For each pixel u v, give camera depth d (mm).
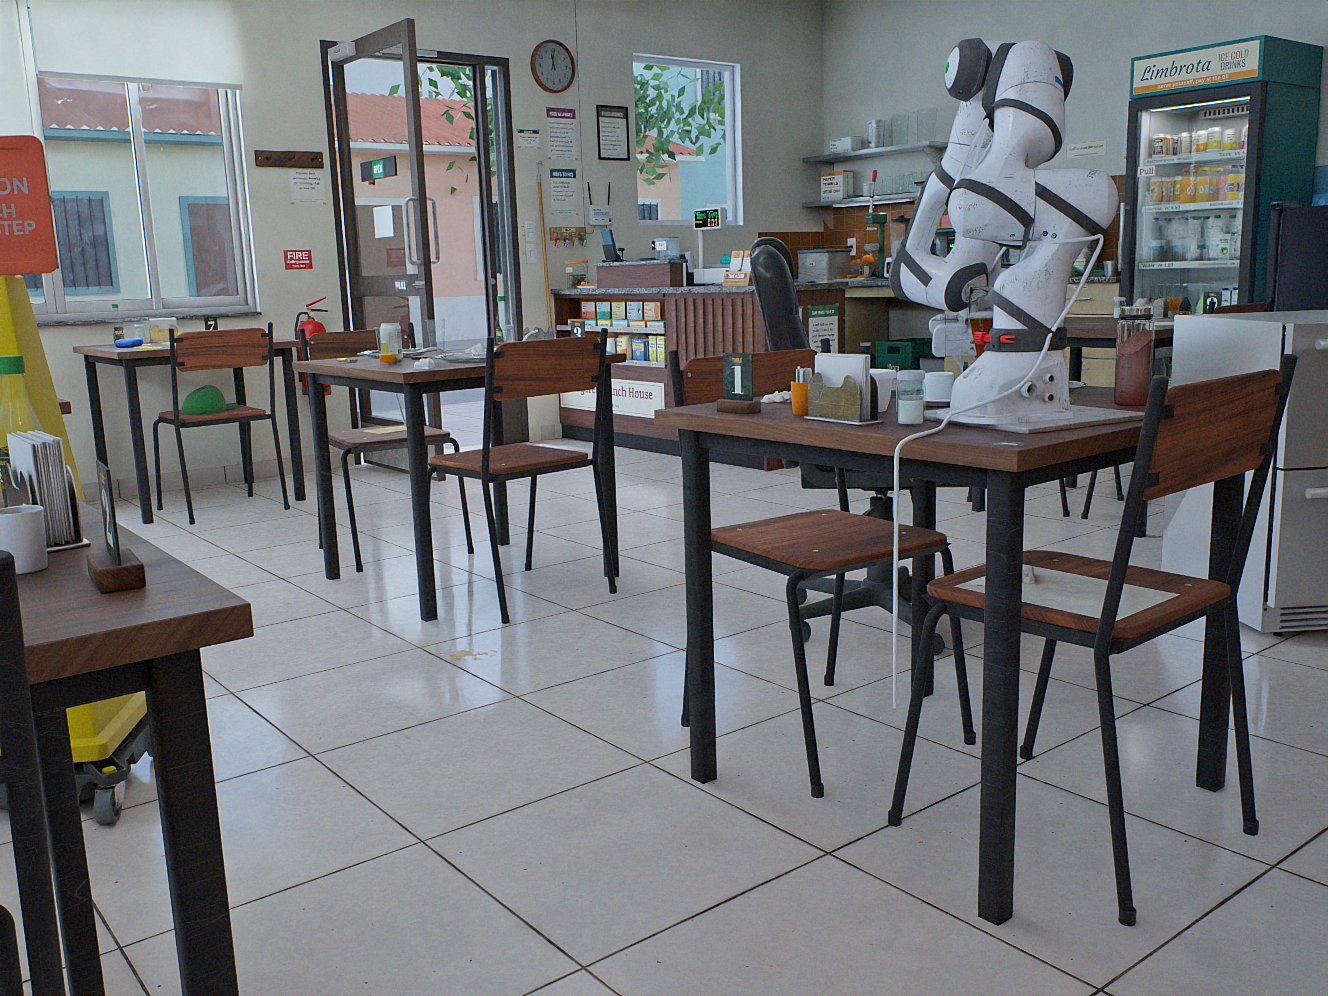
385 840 2139
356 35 6185
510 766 2443
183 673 978
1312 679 2783
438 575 4032
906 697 2755
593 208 7208
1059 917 1816
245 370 6058
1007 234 1847
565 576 3962
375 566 4189
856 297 7898
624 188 7372
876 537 2407
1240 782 2052
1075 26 6745
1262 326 3008
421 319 5730
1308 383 2913
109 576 1011
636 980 1691
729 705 2743
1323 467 3005
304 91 6056
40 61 5266
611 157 7274
